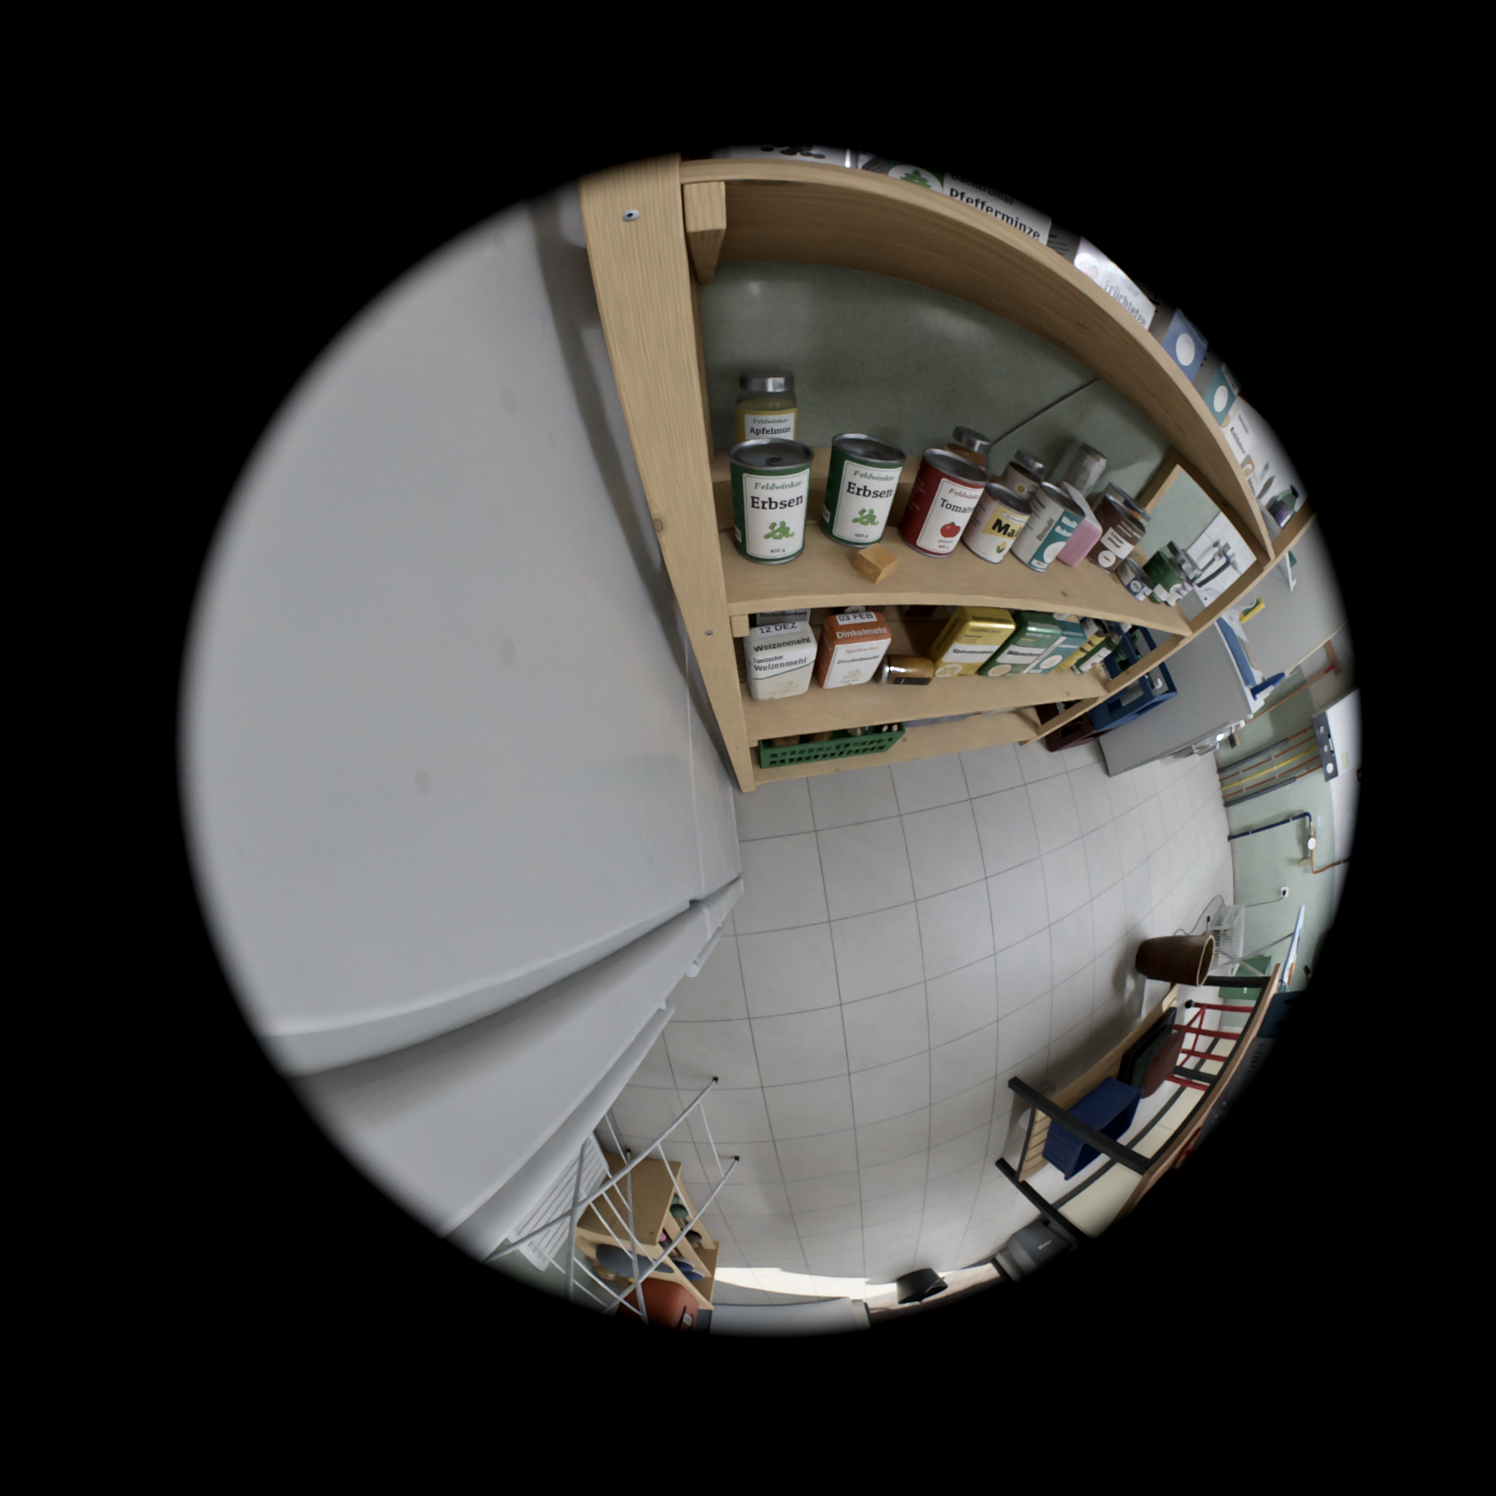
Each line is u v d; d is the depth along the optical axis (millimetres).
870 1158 586
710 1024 835
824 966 909
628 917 160
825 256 93
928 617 742
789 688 613
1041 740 1166
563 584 131
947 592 307
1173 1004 458
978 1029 785
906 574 313
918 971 889
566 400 99
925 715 652
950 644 564
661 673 321
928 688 674
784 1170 577
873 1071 759
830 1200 481
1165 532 421
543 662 115
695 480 171
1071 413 257
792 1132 663
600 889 138
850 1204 459
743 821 1070
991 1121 589
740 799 1094
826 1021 840
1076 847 1003
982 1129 577
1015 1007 799
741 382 256
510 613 92
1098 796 1073
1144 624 340
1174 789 1059
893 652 703
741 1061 786
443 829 57
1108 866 959
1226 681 412
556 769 120
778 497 239
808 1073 767
